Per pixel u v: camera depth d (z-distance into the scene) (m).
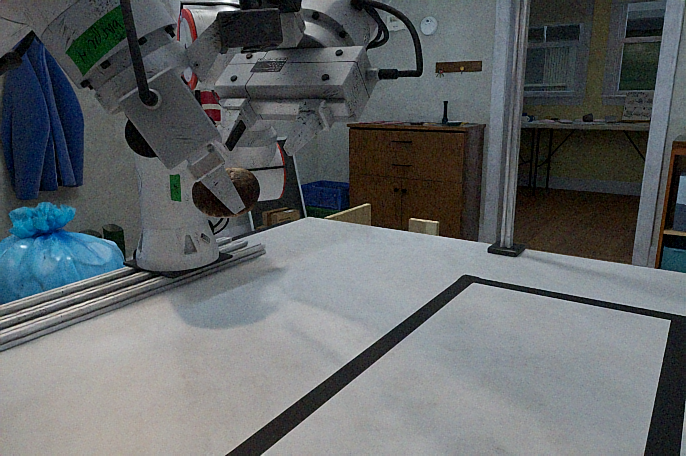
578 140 5.728
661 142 3.143
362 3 0.457
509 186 1.077
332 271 1.009
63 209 1.709
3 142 2.530
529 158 6.061
